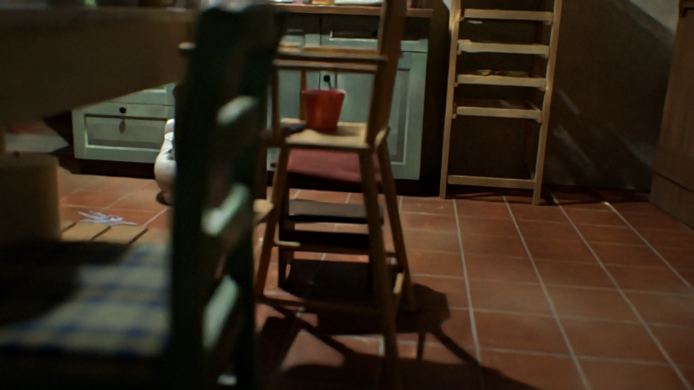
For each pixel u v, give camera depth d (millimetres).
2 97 1084
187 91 684
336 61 1499
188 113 690
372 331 1925
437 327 1966
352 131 1743
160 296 905
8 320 820
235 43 671
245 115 835
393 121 3276
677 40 3207
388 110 1828
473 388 1649
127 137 3449
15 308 851
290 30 3228
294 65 1537
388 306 1596
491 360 1788
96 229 2094
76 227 2106
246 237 1070
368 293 2187
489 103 3622
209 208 735
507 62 3638
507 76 3302
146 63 1642
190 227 723
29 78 1156
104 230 2101
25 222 1841
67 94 1284
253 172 1044
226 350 956
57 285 931
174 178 711
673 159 3167
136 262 1019
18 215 1829
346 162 2075
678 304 2197
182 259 733
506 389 1650
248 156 1036
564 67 3612
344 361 1753
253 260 1084
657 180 3356
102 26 1405
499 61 3642
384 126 1837
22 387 784
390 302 1600
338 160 2106
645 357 1837
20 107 1135
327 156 2159
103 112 3429
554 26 3094
